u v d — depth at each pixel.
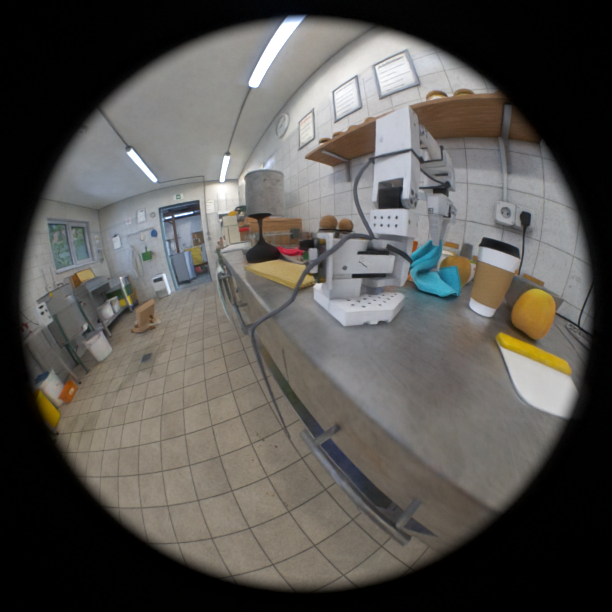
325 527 0.201
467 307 0.152
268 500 0.314
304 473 0.447
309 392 0.187
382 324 0.134
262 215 0.391
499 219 0.195
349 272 0.138
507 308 0.136
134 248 1.915
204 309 1.990
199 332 1.475
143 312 1.293
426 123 0.193
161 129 0.505
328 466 0.096
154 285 2.318
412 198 0.109
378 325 0.133
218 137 1.071
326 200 0.889
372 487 0.271
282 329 0.137
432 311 0.149
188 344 1.277
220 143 1.216
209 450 0.489
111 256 1.572
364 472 0.117
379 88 0.232
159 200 1.891
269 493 0.347
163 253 2.406
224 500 0.272
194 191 2.280
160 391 0.740
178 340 1.319
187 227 4.501
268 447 0.565
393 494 0.073
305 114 0.657
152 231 2.043
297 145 0.885
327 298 0.154
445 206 0.168
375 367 0.090
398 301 0.143
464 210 0.310
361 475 0.323
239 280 0.314
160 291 2.538
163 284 2.447
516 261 0.071
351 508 0.271
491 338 0.088
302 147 0.850
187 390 0.813
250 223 0.850
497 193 0.176
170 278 2.694
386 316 0.131
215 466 0.419
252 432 0.634
